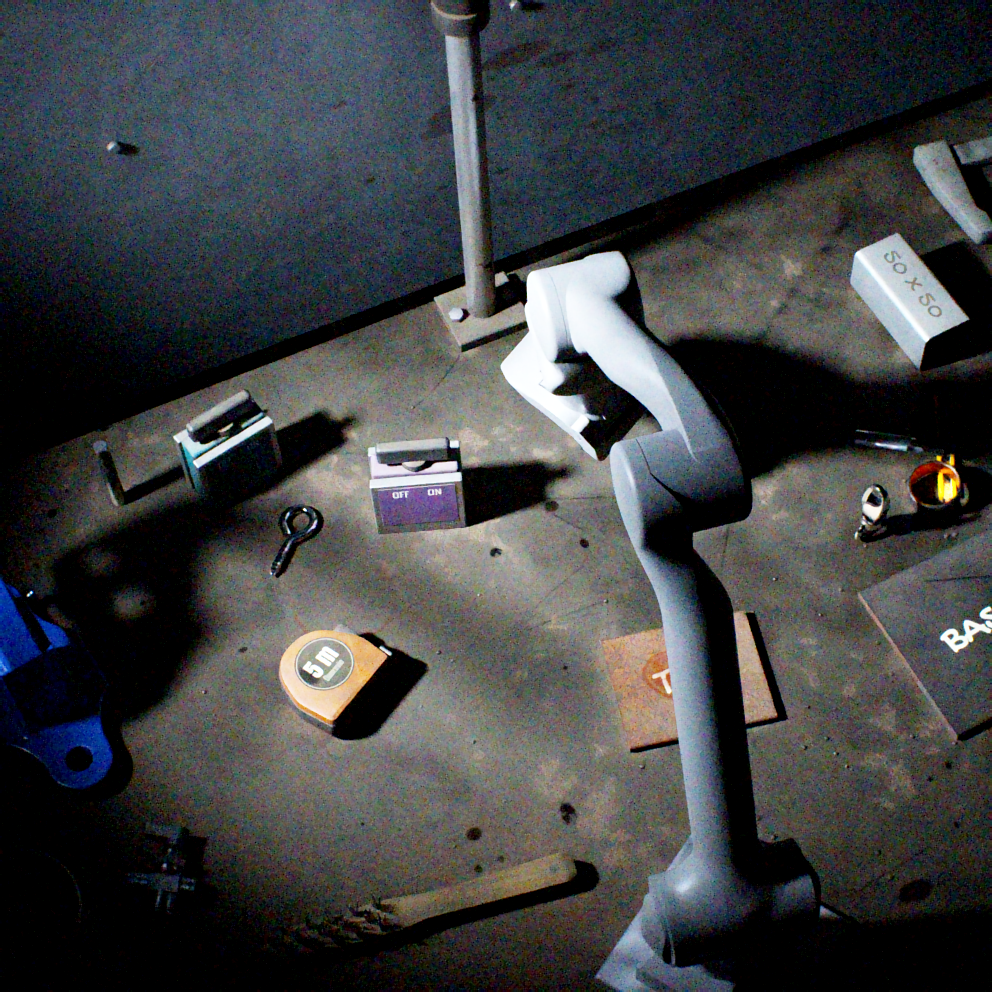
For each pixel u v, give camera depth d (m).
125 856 1.645
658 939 1.465
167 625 1.752
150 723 1.705
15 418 1.940
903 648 1.708
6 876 1.582
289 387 1.872
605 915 1.607
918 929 1.591
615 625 1.737
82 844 1.652
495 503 1.802
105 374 1.946
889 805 1.645
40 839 1.655
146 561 1.784
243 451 1.766
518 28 1.805
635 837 1.640
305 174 1.842
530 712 1.699
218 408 1.736
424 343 1.891
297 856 1.641
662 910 1.459
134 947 1.606
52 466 1.838
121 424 1.858
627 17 1.853
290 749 1.689
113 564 1.784
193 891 1.606
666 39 1.899
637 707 1.689
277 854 1.643
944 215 1.948
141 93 1.678
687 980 1.532
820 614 1.734
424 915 1.592
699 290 1.912
